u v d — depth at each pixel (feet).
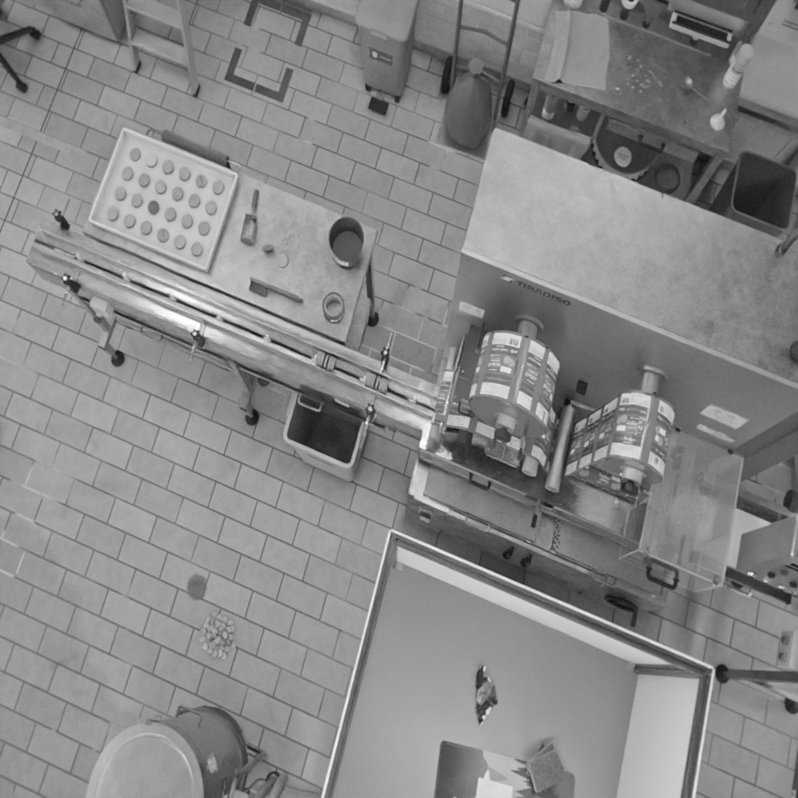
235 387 13.955
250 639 13.022
